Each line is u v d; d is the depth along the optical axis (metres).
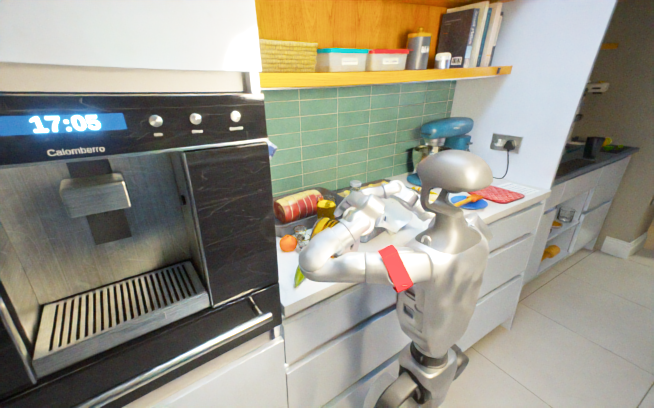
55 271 0.656
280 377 0.903
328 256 0.662
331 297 0.948
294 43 0.952
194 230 0.672
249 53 0.572
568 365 1.742
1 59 0.419
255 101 0.604
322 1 1.228
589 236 2.605
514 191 1.559
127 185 0.673
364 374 1.161
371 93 1.504
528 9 1.499
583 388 1.631
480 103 1.749
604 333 1.951
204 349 0.652
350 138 1.519
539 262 2.183
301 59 0.991
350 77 1.067
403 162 1.803
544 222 1.997
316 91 1.330
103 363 0.608
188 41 0.516
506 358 1.762
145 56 0.491
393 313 1.149
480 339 1.870
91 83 0.505
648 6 2.296
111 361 0.615
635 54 2.380
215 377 0.770
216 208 0.629
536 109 1.547
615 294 2.269
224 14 0.533
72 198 0.566
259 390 0.870
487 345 1.834
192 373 0.784
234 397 0.825
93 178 0.611
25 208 0.601
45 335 0.593
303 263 0.659
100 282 0.707
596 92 2.414
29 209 0.604
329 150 1.469
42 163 0.467
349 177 1.599
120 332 0.599
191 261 0.830
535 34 1.495
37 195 0.603
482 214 1.318
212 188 0.611
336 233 0.680
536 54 1.506
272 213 0.708
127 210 0.688
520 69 1.567
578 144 2.524
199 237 0.635
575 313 2.089
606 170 2.284
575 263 2.599
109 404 0.642
